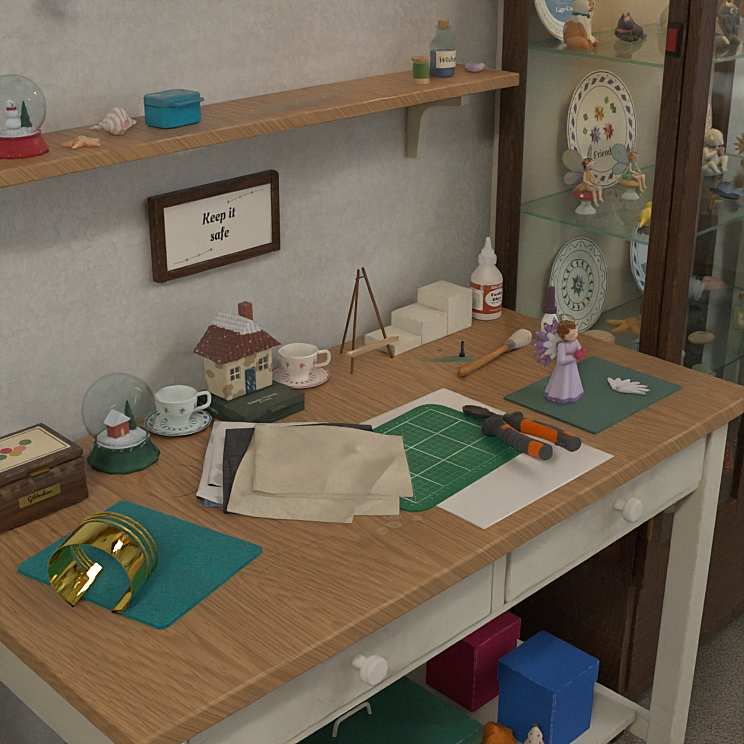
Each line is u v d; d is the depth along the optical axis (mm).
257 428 1439
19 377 1403
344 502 1316
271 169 1582
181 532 1259
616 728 1808
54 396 1446
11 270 1355
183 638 1094
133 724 984
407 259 1830
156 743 975
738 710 2139
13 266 1355
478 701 1841
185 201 1478
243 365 1513
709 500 1652
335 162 1665
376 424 1506
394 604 1154
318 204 1665
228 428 1463
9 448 1297
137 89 1404
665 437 1472
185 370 1581
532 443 1387
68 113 1349
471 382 1626
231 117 1403
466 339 1770
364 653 1193
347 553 1229
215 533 1257
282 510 1302
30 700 1203
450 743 1639
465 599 1295
